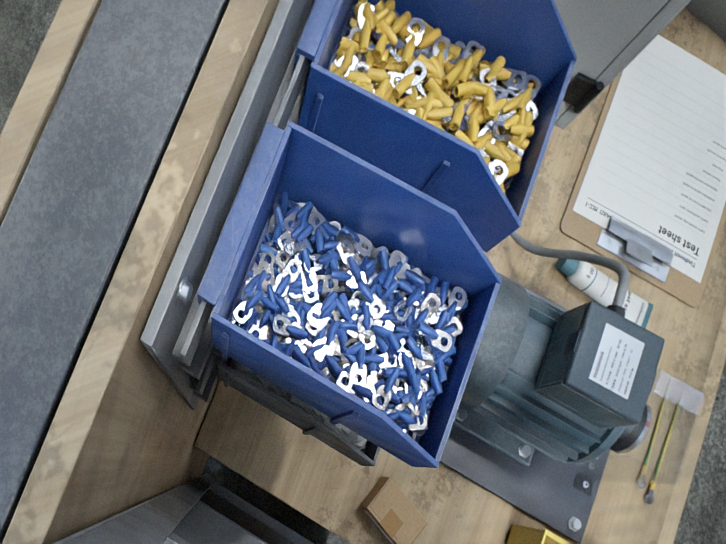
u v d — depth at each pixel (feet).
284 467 2.466
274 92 0.985
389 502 2.281
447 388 1.025
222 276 0.895
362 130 1.001
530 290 2.451
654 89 2.536
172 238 0.778
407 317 1.056
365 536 2.398
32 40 6.215
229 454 2.495
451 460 2.384
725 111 2.492
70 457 0.727
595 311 1.766
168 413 1.390
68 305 0.755
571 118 2.251
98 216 0.769
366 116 0.963
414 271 1.082
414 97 1.098
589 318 1.765
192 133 0.773
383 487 2.291
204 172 0.814
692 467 2.319
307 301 1.061
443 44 1.115
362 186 0.956
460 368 0.997
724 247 2.427
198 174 0.784
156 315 0.794
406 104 1.110
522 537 2.230
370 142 1.019
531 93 1.074
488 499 2.374
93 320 0.769
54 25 0.815
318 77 0.943
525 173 1.044
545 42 1.027
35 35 6.220
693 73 2.532
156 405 1.171
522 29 1.030
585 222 2.484
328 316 1.063
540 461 2.351
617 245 2.451
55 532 0.756
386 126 0.957
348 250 1.069
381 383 1.039
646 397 1.718
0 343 0.756
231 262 0.897
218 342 1.050
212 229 0.903
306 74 1.137
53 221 0.773
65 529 0.804
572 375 1.746
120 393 0.822
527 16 1.003
